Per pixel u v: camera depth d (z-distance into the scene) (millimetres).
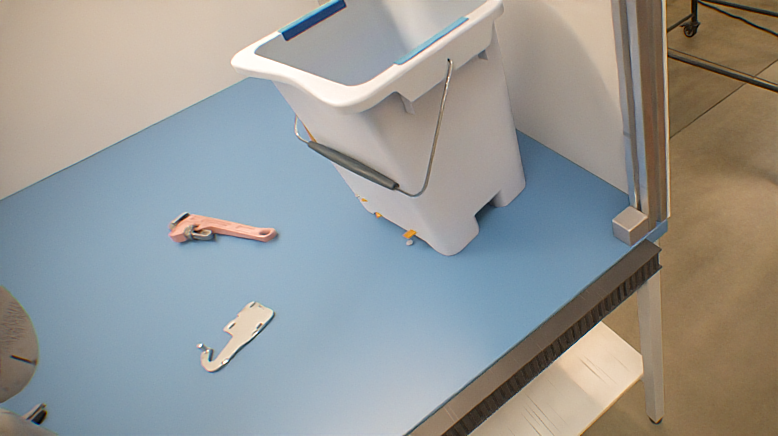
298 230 965
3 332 393
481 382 663
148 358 813
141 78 1390
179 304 889
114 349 844
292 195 1051
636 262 747
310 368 732
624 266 747
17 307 420
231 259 946
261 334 798
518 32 836
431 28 829
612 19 583
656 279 885
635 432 1258
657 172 721
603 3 639
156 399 751
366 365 716
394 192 762
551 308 718
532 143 1001
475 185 801
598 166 871
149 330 858
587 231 807
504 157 832
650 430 1254
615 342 1195
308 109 745
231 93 1493
